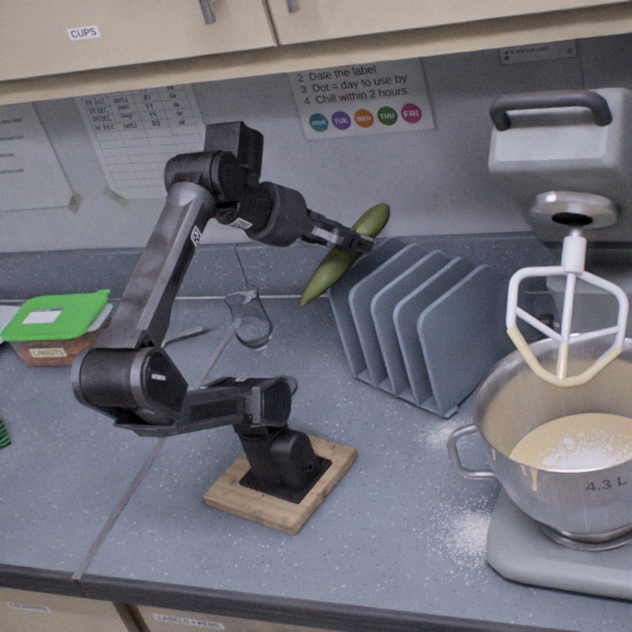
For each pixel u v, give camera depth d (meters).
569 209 1.005
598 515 1.035
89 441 1.569
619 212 1.014
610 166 0.925
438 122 1.485
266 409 1.251
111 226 1.824
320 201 1.640
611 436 1.158
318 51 1.115
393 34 1.074
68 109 1.695
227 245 1.741
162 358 1.043
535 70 1.389
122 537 1.379
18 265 1.929
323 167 1.598
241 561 1.287
